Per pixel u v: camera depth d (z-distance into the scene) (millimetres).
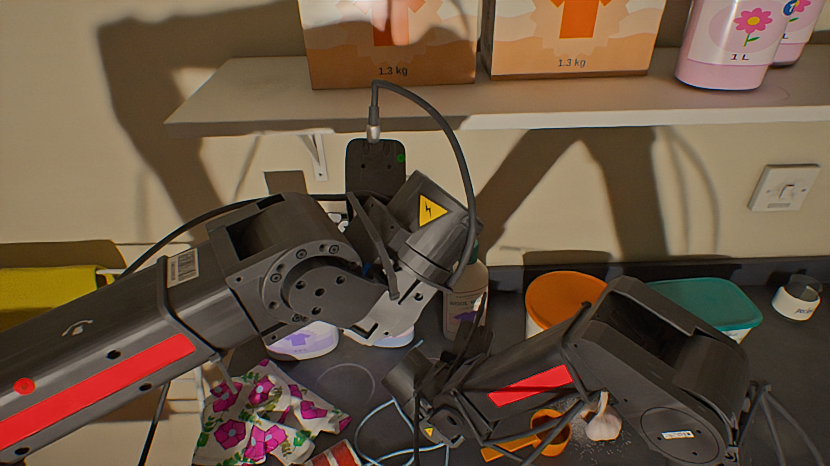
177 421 1170
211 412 695
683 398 313
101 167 763
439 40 532
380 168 376
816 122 760
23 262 869
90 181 777
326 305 278
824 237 899
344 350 825
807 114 502
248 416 713
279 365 801
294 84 572
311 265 263
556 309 755
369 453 675
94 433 1187
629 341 338
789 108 498
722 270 918
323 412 716
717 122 504
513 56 556
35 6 624
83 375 236
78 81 682
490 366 481
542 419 698
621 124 502
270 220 280
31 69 670
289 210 285
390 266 293
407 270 311
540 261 910
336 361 806
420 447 681
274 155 761
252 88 563
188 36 652
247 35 654
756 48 499
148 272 269
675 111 495
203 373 1068
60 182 776
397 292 301
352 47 530
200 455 669
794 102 505
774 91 532
